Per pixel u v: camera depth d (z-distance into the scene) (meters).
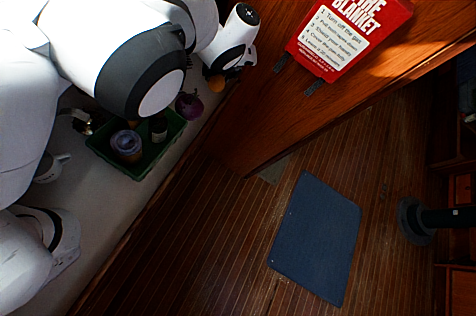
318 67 0.723
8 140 0.198
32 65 0.190
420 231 2.217
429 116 3.144
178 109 0.774
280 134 1.168
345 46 0.636
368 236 2.099
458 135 2.650
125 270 1.355
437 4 0.523
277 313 1.591
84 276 0.591
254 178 1.863
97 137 0.653
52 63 0.214
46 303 0.550
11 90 0.178
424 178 2.674
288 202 1.907
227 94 0.893
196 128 0.841
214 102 0.905
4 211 0.323
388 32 0.564
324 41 0.651
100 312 1.255
